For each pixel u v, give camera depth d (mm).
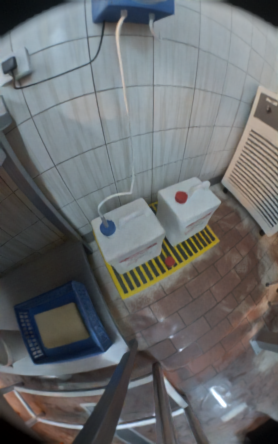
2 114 115
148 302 705
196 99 389
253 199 797
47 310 463
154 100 350
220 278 752
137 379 383
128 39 118
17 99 134
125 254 439
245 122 600
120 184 629
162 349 561
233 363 447
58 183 444
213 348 533
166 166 678
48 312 427
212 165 870
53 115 245
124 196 711
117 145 454
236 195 947
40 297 408
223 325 602
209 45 142
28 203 417
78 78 188
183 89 335
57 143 325
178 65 236
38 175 366
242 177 807
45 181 402
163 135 505
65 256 615
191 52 183
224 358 482
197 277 766
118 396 132
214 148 720
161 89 317
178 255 687
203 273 776
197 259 822
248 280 725
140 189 730
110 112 332
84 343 405
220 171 999
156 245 538
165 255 699
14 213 398
